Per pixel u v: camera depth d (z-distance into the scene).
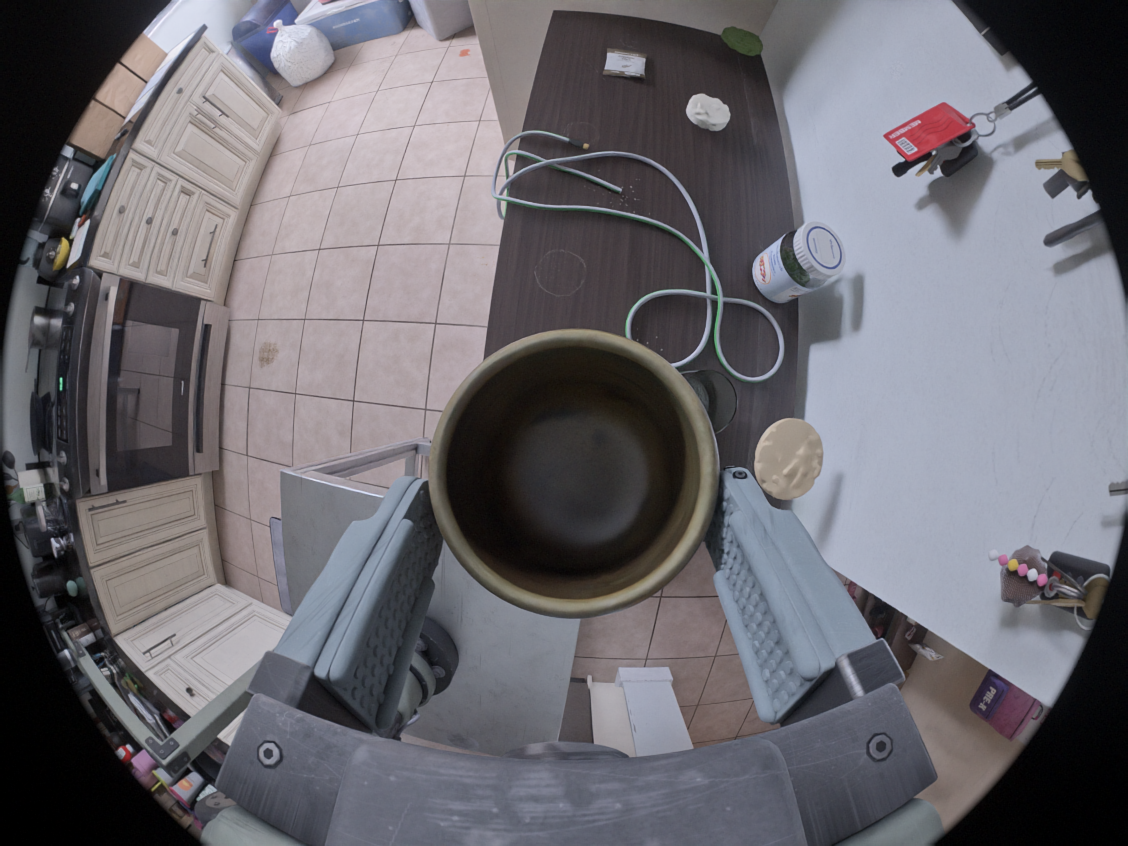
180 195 0.764
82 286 0.392
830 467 0.383
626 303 0.442
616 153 0.433
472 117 1.263
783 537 0.075
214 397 1.204
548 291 0.442
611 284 0.442
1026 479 0.117
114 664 0.385
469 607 0.547
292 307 1.277
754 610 0.075
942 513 0.201
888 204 0.266
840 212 0.358
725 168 0.439
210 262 1.063
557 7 0.473
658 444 0.151
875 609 1.185
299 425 1.285
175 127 0.568
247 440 1.285
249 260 1.273
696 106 0.404
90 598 0.384
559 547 0.149
